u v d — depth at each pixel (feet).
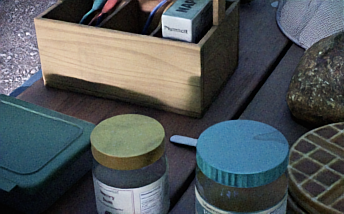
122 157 1.973
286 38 3.359
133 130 2.088
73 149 2.305
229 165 1.840
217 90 2.887
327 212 2.081
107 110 2.836
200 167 1.915
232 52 2.986
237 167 1.832
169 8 2.669
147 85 2.777
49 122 2.455
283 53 3.293
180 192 2.406
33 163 2.244
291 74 3.048
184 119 2.758
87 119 2.781
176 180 2.418
